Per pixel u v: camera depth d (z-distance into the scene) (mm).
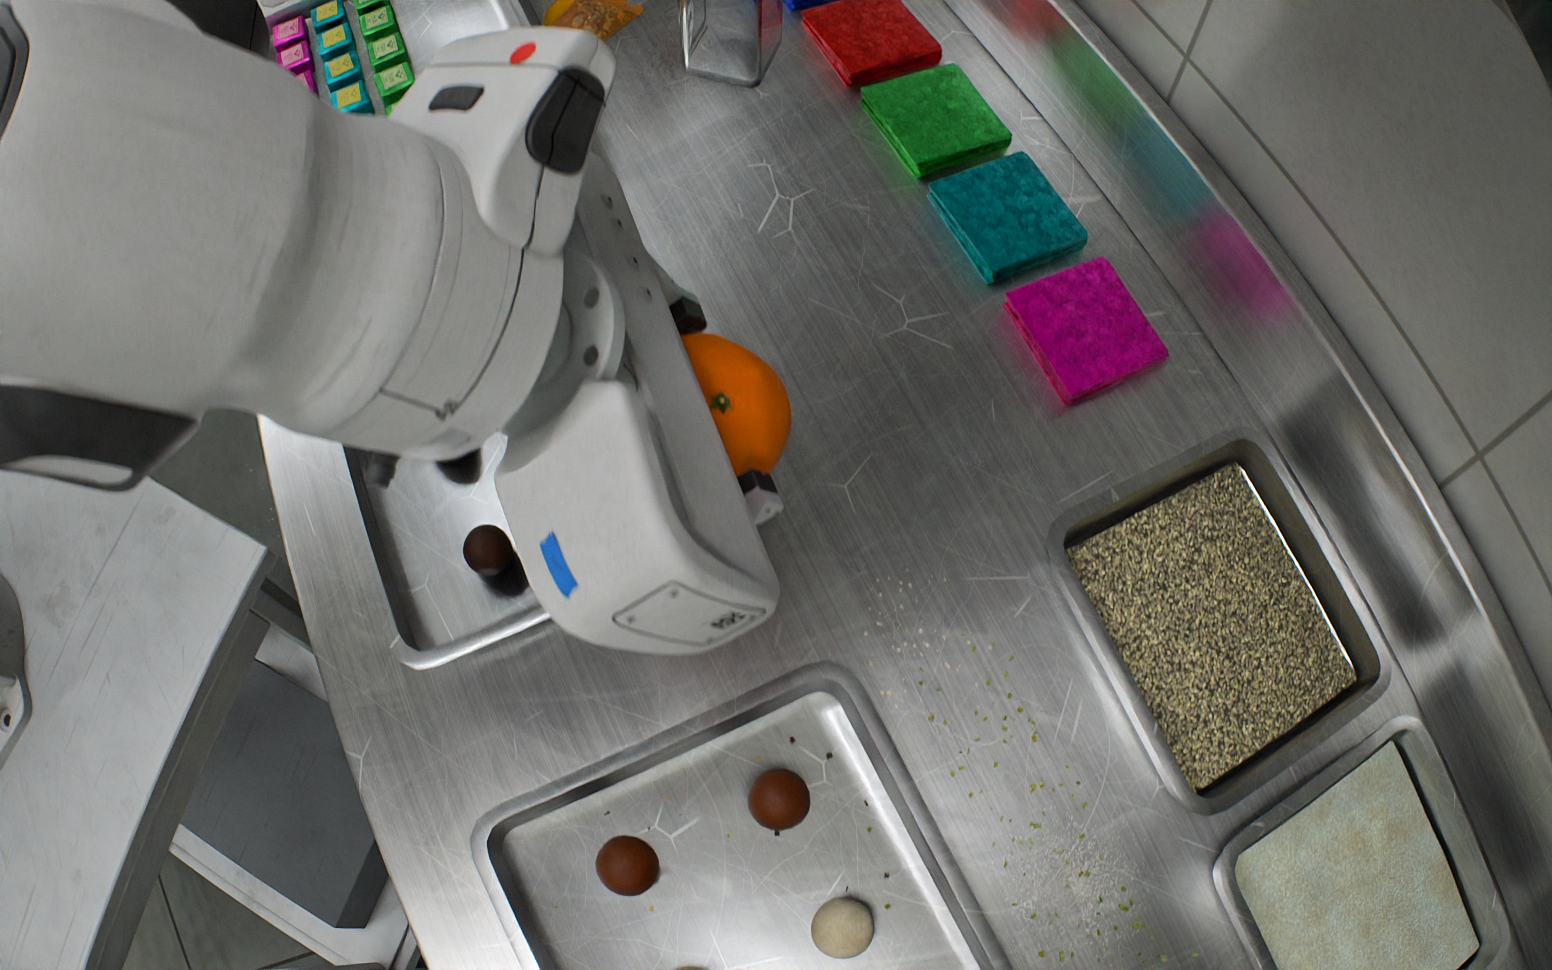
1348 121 456
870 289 647
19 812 505
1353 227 489
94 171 152
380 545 558
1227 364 628
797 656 554
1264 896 484
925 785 527
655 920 493
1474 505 470
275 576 604
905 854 509
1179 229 618
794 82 720
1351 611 533
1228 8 501
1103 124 645
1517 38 321
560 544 294
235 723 1118
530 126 252
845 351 629
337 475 559
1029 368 627
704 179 681
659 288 378
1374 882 482
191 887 1256
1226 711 529
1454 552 476
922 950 489
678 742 506
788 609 565
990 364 628
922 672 552
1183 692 534
